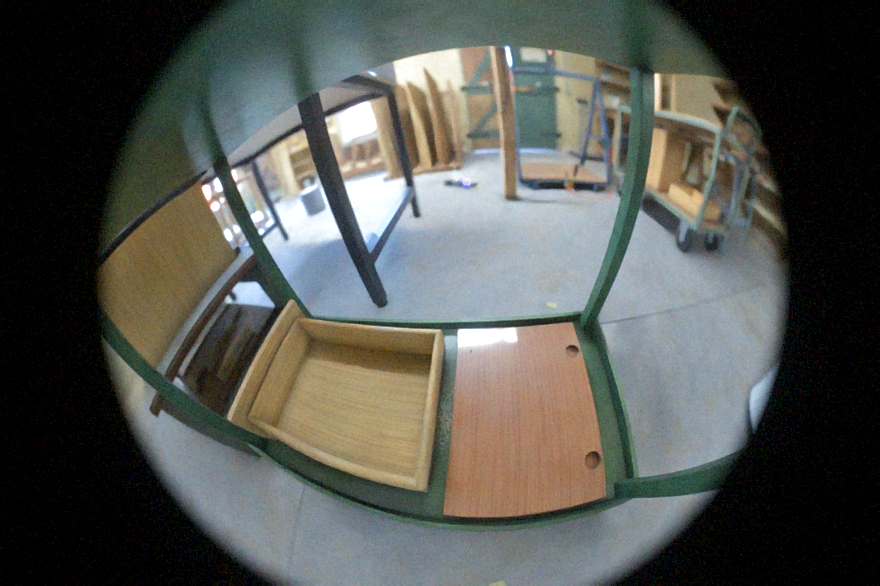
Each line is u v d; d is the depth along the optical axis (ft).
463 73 7.863
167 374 0.504
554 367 1.255
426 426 0.908
